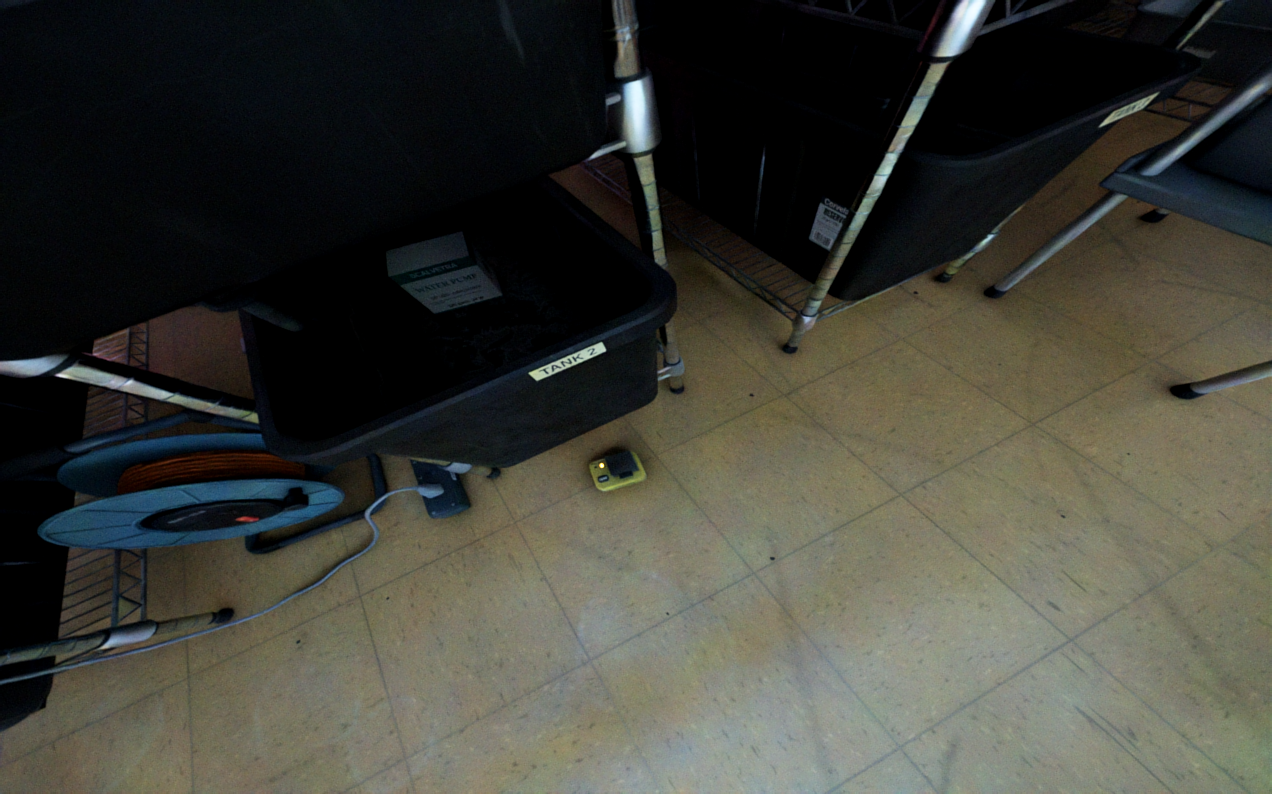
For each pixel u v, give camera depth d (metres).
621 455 0.648
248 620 0.640
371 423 0.288
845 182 0.476
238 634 0.630
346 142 0.139
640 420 0.744
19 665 0.476
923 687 0.499
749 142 0.559
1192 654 0.486
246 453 0.570
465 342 0.703
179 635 0.640
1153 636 0.499
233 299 0.197
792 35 0.710
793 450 0.679
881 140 0.394
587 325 0.690
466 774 0.508
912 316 0.793
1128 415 0.643
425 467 0.703
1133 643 0.497
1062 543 0.562
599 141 0.189
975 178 0.380
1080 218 0.602
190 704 0.587
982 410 0.676
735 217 0.722
